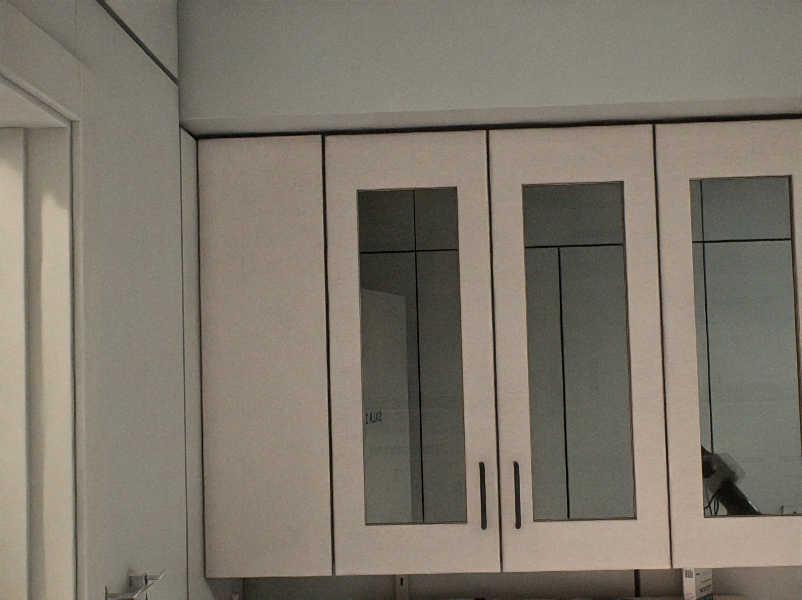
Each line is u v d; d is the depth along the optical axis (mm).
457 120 1827
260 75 1764
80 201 1232
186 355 1760
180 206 1750
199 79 1767
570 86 1743
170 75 1731
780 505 1956
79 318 1225
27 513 1198
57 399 1213
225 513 1839
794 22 1735
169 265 1667
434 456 1907
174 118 1728
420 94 1752
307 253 1858
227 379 1851
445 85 1751
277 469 1840
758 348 2053
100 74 1353
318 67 1761
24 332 1206
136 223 1493
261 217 1864
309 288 1855
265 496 1838
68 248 1222
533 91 1745
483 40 1753
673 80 1738
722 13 1740
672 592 2145
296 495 1836
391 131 1897
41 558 1204
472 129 1899
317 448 1839
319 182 1864
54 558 1203
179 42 1772
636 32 1744
